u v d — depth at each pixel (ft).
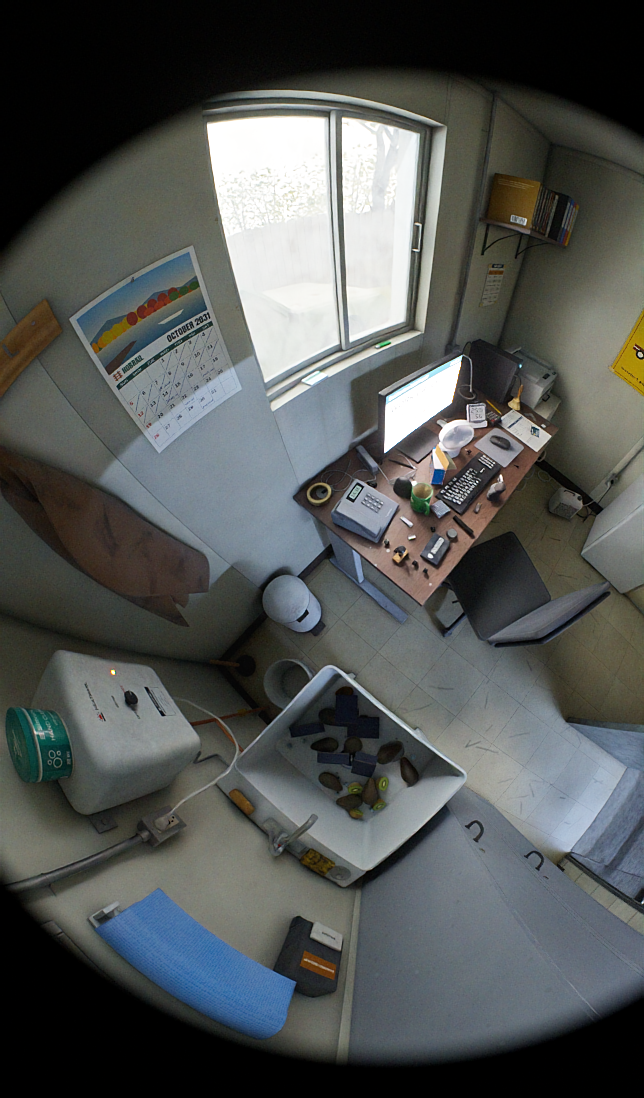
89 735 0.766
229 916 0.700
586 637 5.551
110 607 2.098
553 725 4.856
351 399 3.345
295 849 1.848
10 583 0.873
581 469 6.238
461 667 5.328
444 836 1.945
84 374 0.824
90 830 0.526
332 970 0.470
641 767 3.674
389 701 5.068
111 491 1.565
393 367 3.456
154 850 0.830
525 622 3.474
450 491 3.827
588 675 5.230
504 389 4.428
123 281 0.576
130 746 0.977
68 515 1.040
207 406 1.873
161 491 2.038
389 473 3.984
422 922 0.969
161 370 1.312
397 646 5.455
